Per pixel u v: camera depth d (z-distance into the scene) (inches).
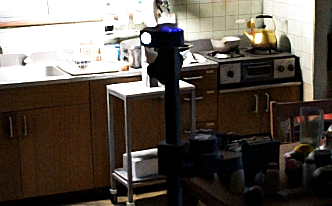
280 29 224.61
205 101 207.49
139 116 201.51
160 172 98.91
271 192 122.64
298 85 216.89
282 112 163.93
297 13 215.34
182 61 102.70
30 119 191.26
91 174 199.90
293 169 127.56
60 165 196.40
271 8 228.06
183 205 139.46
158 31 94.97
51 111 192.78
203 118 208.28
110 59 196.03
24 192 194.40
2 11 209.06
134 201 200.89
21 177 193.36
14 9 210.30
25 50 209.25
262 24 233.39
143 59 189.69
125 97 183.84
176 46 94.90
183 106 205.46
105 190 205.20
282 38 224.11
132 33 213.48
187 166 97.12
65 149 196.04
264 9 231.89
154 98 202.03
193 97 191.41
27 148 192.44
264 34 216.71
